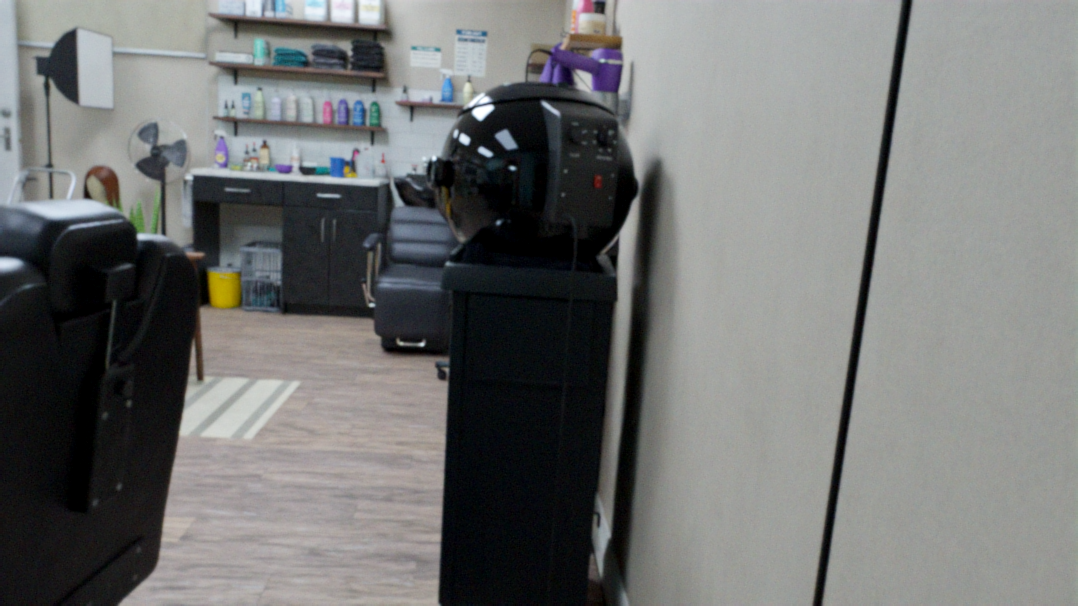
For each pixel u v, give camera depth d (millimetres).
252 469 2960
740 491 1151
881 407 749
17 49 5612
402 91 5756
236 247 5908
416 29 5685
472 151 1842
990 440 583
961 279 631
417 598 2193
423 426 3528
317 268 5447
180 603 2098
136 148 5403
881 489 740
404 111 5781
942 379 650
